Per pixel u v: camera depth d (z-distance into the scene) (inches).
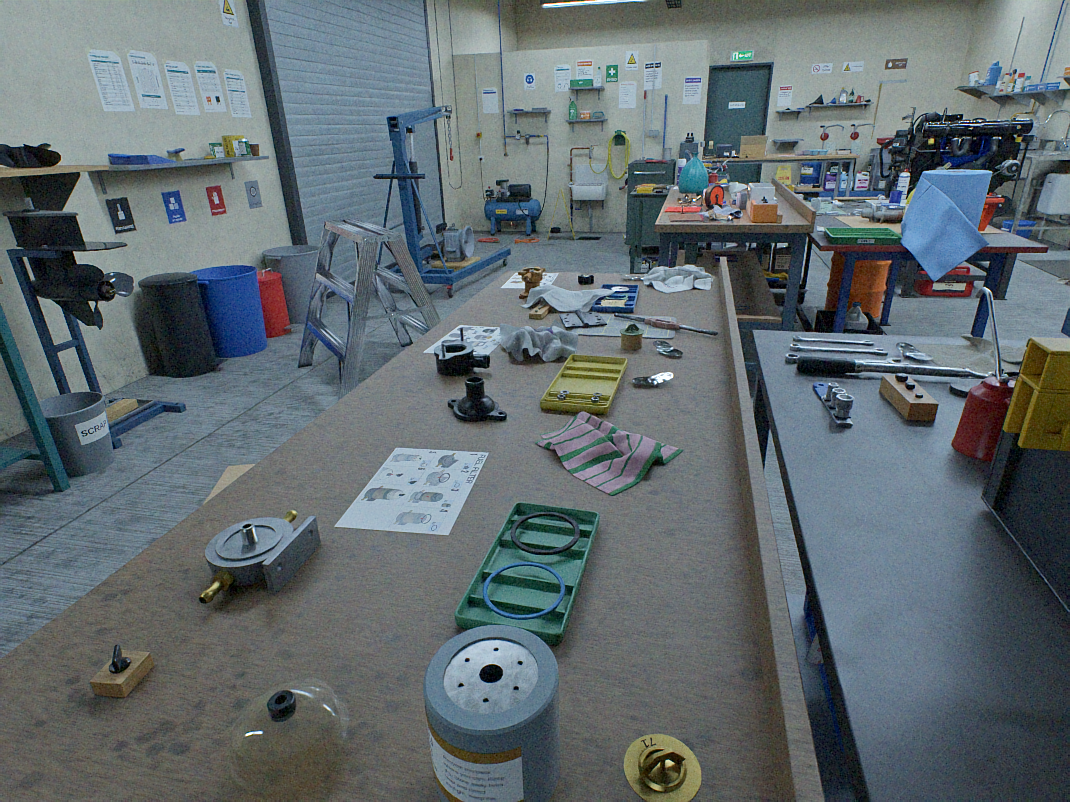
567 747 19.72
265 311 174.96
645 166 255.35
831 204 167.60
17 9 119.84
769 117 411.41
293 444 39.27
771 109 409.41
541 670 17.26
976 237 109.53
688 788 17.16
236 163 176.78
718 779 18.68
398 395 46.03
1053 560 25.61
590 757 19.40
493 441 38.88
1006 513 29.35
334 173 218.51
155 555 29.33
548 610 24.46
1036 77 295.83
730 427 39.78
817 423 39.98
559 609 25.05
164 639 24.47
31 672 23.24
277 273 178.04
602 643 23.57
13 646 72.74
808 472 34.51
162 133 152.31
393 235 124.69
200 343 150.14
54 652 24.08
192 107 160.62
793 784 16.10
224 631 24.74
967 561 27.41
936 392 43.91
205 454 114.21
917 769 18.87
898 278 221.36
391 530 30.52
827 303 184.30
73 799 18.79
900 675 21.97
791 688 18.71
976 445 35.28
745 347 159.58
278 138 190.34
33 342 125.95
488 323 62.29
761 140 304.30
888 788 18.36
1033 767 18.90
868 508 31.22
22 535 92.76
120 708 21.63
